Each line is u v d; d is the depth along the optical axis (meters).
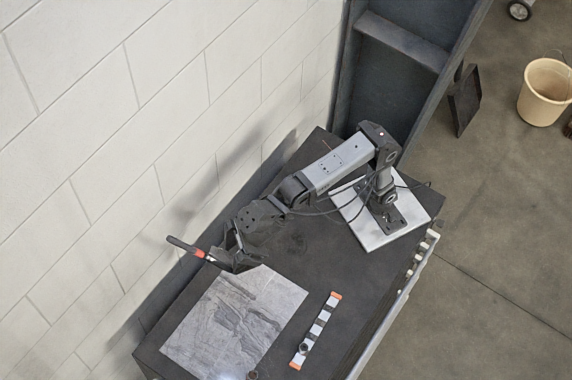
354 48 2.156
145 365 1.722
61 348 1.630
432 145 3.284
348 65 2.200
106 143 1.311
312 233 1.920
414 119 2.307
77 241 1.420
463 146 3.285
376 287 1.838
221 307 1.796
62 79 1.089
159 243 1.798
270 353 1.737
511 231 3.046
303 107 2.184
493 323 2.815
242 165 2.006
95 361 1.861
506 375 2.698
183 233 1.904
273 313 1.790
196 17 1.336
